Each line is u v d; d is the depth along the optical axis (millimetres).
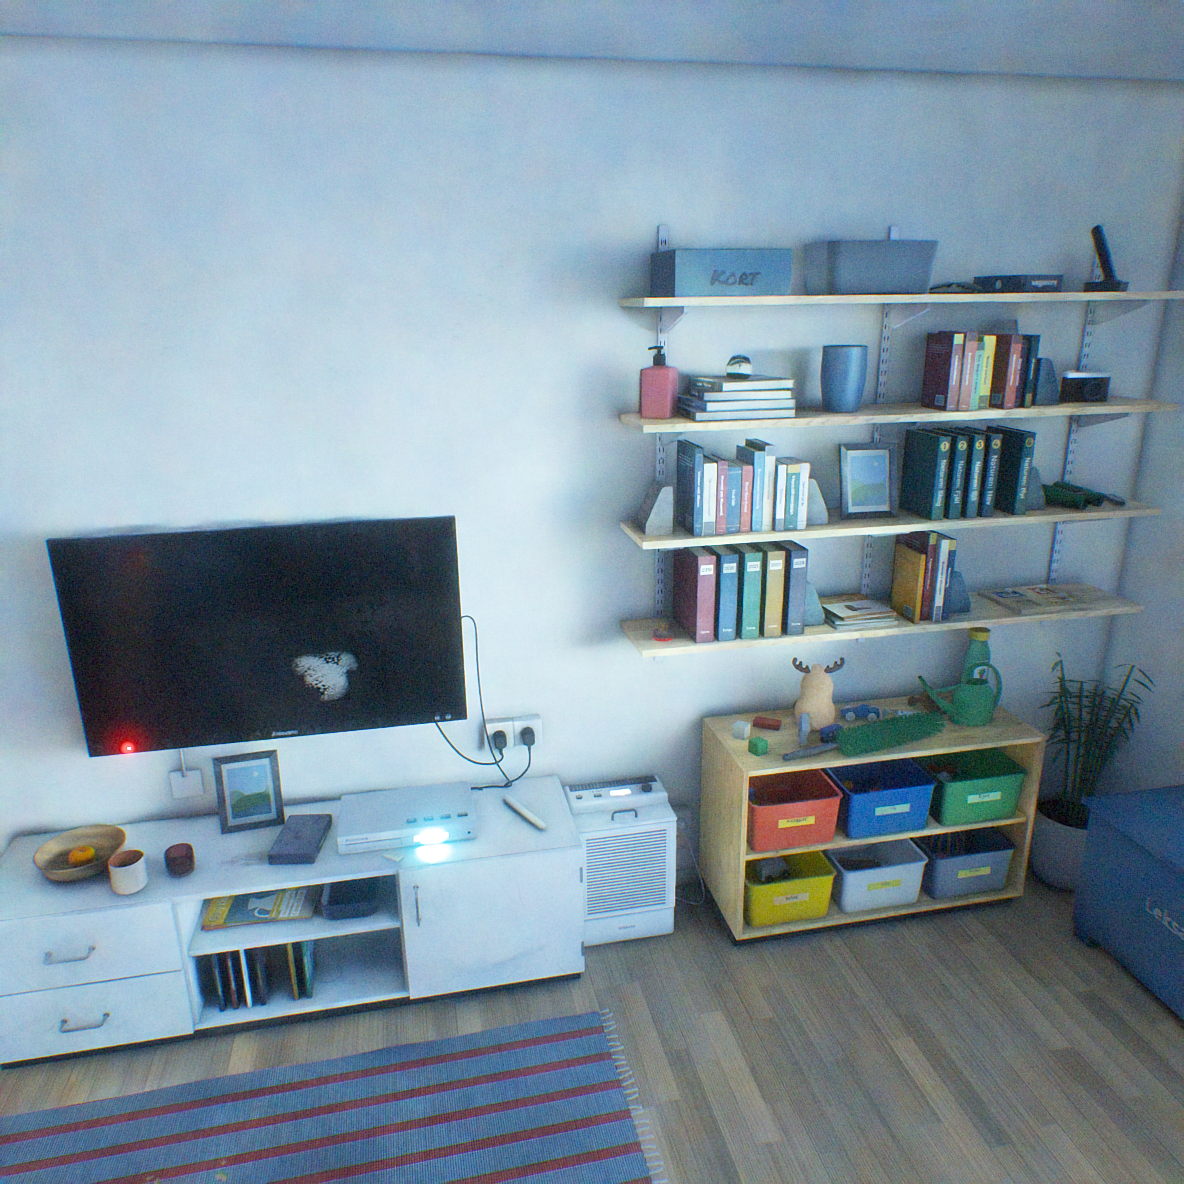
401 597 2380
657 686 2782
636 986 2559
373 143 2191
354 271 2265
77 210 2106
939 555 2572
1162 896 2386
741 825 2549
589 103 2264
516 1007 2489
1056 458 2836
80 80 2035
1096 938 2637
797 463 2416
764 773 2513
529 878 2401
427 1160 2042
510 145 2255
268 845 2435
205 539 2236
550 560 2592
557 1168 2020
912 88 2415
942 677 2989
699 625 2475
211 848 2425
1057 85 2492
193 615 2283
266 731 2412
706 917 2842
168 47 2051
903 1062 2293
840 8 1871
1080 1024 2405
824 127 2397
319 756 2622
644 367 2486
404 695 2462
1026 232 2598
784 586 2529
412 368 2362
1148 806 2568
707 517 2394
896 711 2845
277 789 2517
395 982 2479
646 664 2752
